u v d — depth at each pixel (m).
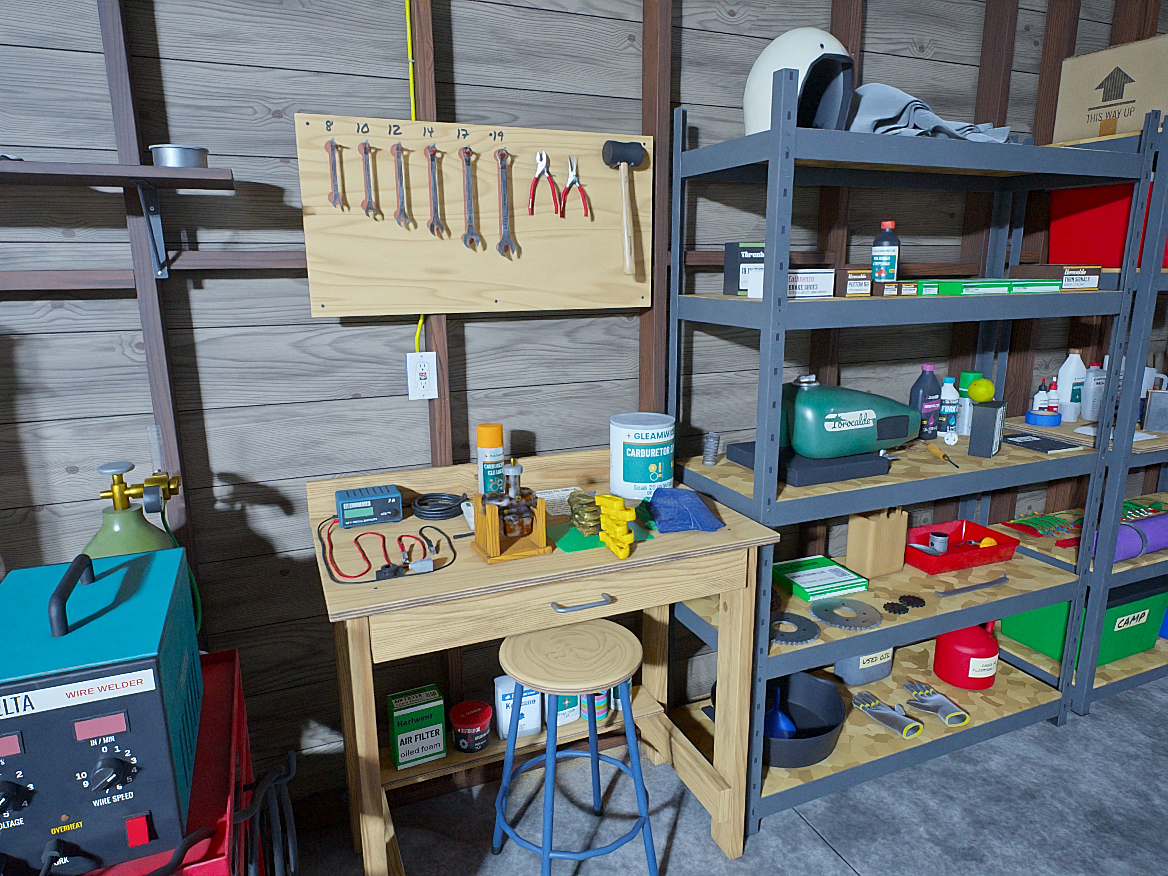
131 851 0.975
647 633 2.173
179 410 1.721
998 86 2.367
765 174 2.067
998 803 2.052
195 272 1.676
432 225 1.721
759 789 1.922
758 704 1.860
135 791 0.961
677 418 2.120
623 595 1.554
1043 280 2.028
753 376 2.325
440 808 2.047
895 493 1.900
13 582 1.162
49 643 0.973
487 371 1.988
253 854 1.179
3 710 0.884
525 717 1.988
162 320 1.613
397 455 1.940
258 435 1.798
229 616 1.858
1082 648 2.416
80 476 1.670
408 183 1.712
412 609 1.378
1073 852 1.881
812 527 2.459
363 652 1.377
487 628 1.446
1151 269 2.125
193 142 1.625
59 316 1.594
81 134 1.545
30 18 1.476
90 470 1.676
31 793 0.914
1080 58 2.299
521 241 1.842
